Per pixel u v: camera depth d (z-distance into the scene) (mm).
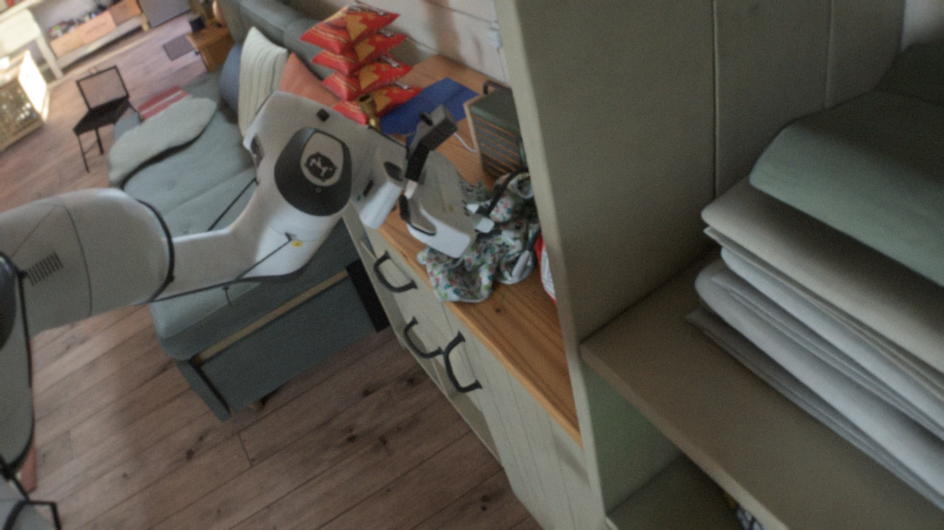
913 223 280
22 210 449
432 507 1533
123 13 5865
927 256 273
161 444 1872
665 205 448
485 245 905
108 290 485
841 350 346
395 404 1799
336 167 660
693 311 463
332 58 1252
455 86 1388
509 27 317
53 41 5581
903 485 327
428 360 1776
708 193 471
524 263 884
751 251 359
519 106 355
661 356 445
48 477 1858
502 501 1504
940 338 266
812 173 325
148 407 2005
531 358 791
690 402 412
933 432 309
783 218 359
